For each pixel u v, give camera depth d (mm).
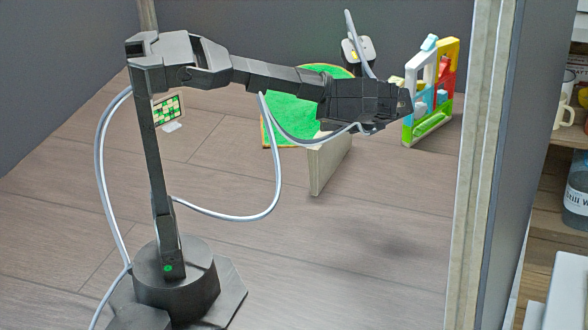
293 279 1321
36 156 1629
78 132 1693
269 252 1375
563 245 2470
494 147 667
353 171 1548
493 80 631
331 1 1740
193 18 1900
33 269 1366
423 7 1671
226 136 1661
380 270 1330
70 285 1332
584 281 1227
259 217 1174
